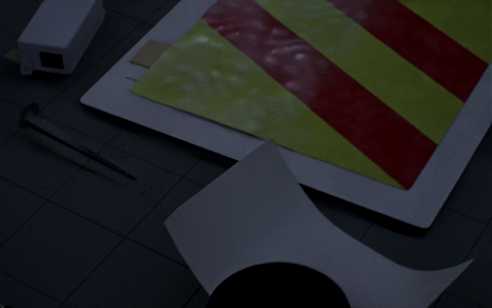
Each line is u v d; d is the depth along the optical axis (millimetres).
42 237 1113
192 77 1267
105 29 1366
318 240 1085
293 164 1163
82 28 1296
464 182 1157
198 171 1178
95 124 1237
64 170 1183
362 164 1160
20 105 1264
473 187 1151
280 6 1367
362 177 1147
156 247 1100
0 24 1380
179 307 1044
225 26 1340
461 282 1058
